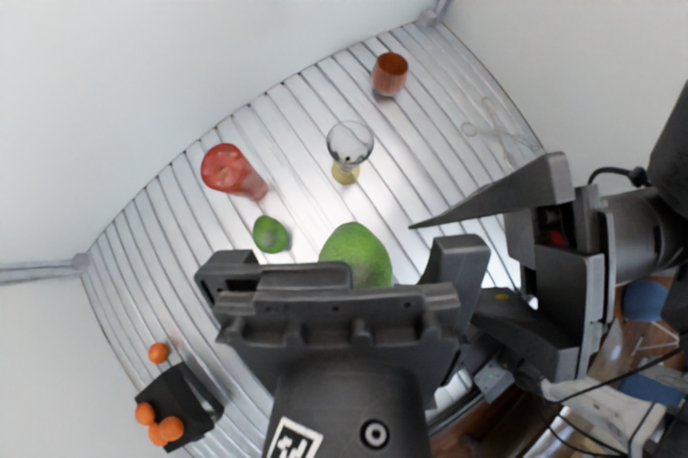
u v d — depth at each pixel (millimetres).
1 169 127
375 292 59
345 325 64
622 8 136
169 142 402
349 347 61
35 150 165
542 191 75
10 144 125
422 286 67
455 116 485
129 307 424
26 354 185
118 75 208
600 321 61
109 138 277
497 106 494
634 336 1178
